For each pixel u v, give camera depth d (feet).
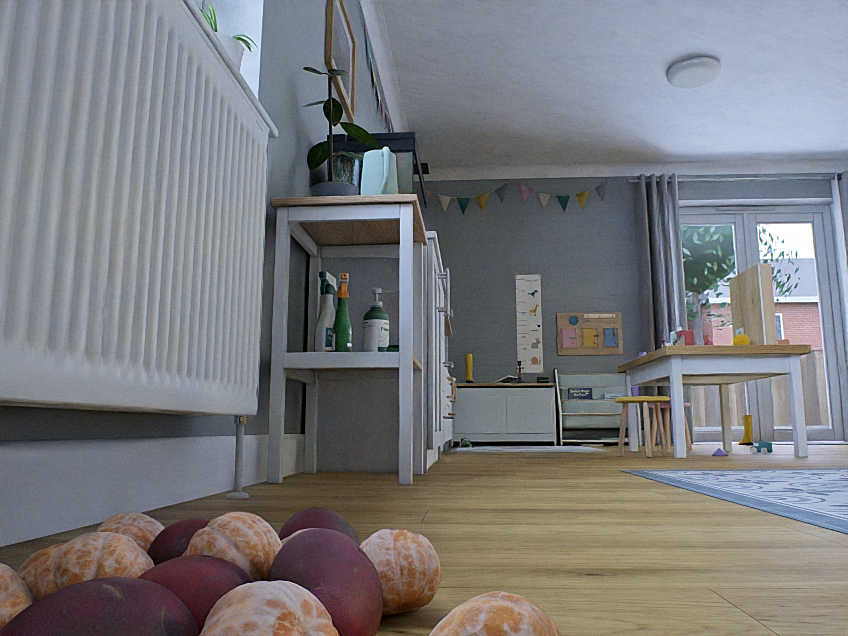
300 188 7.059
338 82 8.769
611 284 18.317
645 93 14.678
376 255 6.901
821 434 17.854
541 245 18.637
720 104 15.138
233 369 3.801
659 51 13.007
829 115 15.582
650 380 11.383
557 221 18.715
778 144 17.254
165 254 2.995
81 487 2.922
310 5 7.558
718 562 2.169
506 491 4.727
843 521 3.014
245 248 4.030
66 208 2.242
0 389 1.887
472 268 18.672
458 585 1.885
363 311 7.077
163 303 2.962
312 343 6.752
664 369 10.529
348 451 6.850
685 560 2.211
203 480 4.282
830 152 17.709
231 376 3.783
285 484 5.313
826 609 1.578
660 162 18.486
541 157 18.233
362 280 7.133
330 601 1.117
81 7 2.346
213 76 3.548
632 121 16.043
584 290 18.345
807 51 12.903
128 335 2.625
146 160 2.834
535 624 0.850
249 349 4.127
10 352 1.943
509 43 12.782
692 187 18.595
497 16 11.928
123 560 1.239
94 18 2.383
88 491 2.976
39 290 2.088
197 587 1.094
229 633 0.874
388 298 7.081
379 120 13.410
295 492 4.649
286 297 5.642
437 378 7.814
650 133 16.694
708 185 18.571
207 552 1.298
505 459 9.650
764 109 15.344
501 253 18.682
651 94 14.720
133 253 2.676
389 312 7.055
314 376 6.696
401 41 12.720
